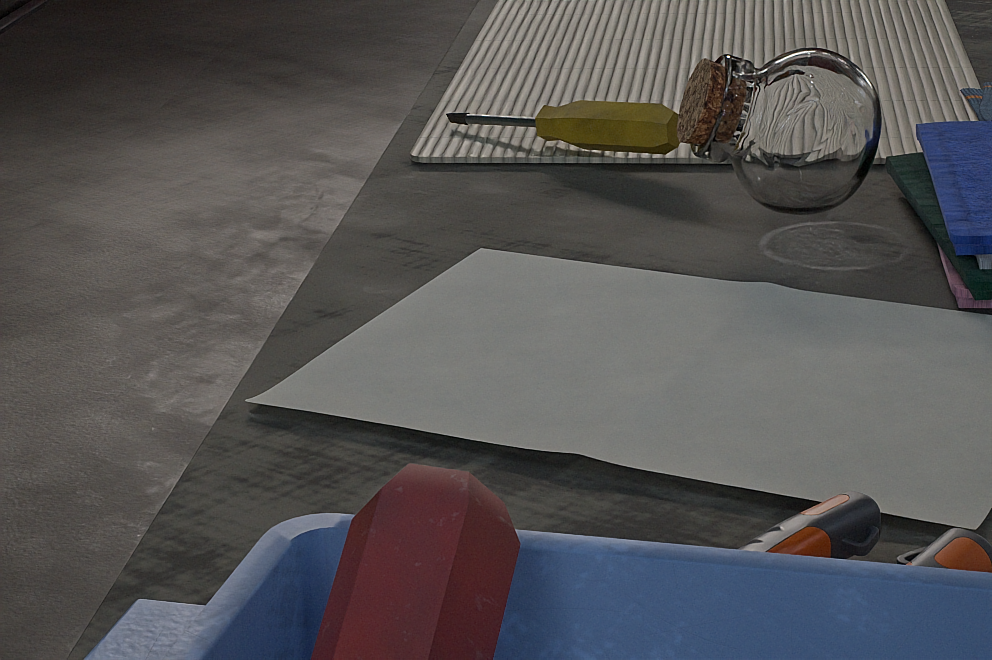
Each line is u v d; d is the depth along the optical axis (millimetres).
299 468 755
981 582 365
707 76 987
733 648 380
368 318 903
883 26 1394
